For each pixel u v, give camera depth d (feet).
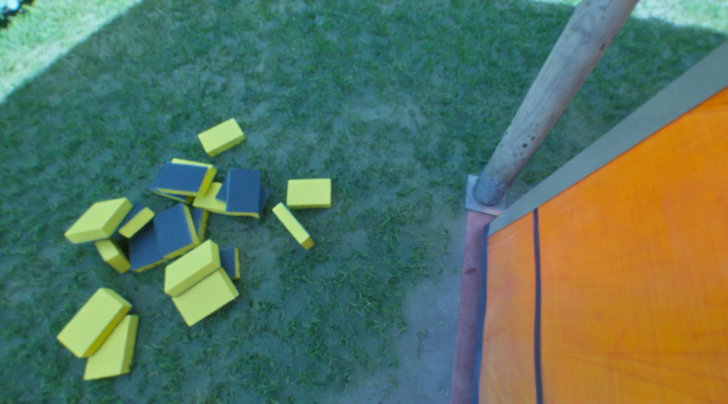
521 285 1.942
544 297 1.661
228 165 3.133
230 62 3.865
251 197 2.705
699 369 0.827
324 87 3.646
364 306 2.524
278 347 2.405
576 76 1.858
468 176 3.117
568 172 1.678
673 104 1.095
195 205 2.851
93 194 3.025
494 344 2.114
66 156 3.228
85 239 2.333
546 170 3.123
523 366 1.697
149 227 2.752
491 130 3.392
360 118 3.432
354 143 3.301
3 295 2.553
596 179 1.445
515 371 1.761
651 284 1.042
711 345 0.812
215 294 2.416
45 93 3.639
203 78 3.730
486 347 2.232
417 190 3.065
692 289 0.899
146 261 2.611
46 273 2.650
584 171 1.538
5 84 3.667
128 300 2.565
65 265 2.713
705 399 0.796
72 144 3.334
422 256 2.742
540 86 2.029
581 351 1.288
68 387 2.292
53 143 3.273
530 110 2.147
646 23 4.271
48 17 4.172
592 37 1.683
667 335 0.940
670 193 1.046
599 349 1.193
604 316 1.210
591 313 1.283
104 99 3.572
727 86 0.920
